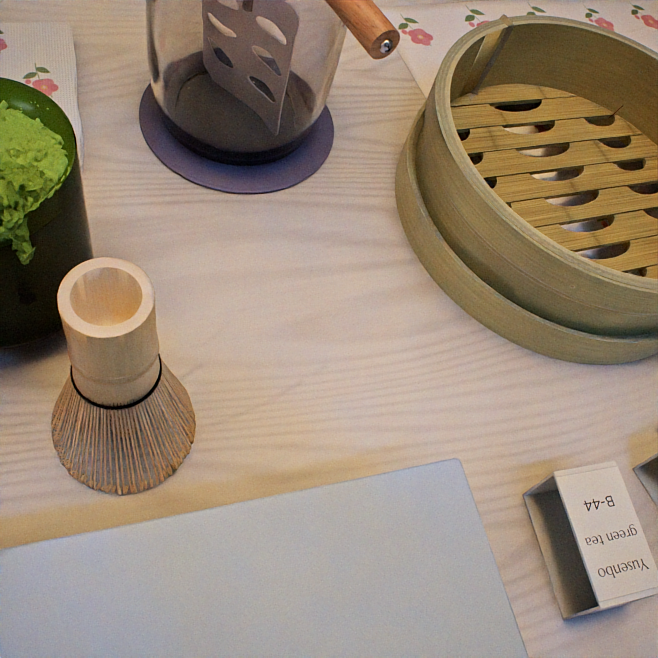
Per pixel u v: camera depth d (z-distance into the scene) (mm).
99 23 443
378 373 358
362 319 372
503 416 361
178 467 313
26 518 289
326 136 430
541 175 457
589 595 322
